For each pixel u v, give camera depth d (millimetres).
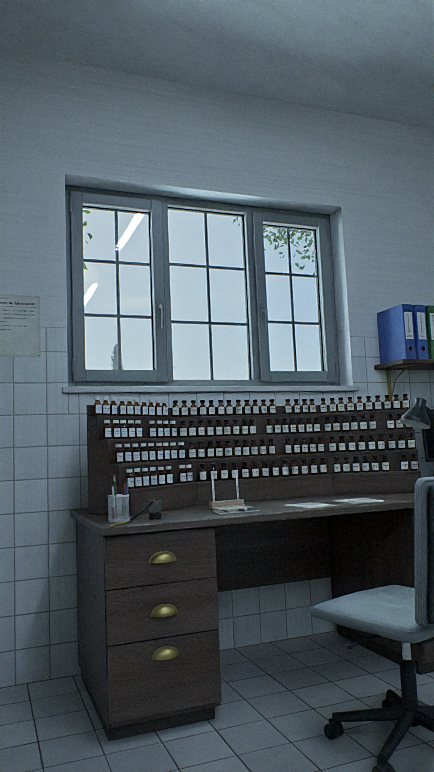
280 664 2831
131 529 2168
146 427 2857
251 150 3447
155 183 3215
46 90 3061
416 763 1914
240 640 3101
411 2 2795
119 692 2121
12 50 3011
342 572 3177
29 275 2929
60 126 3066
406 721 1968
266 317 3421
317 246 3685
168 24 2874
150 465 2677
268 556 3138
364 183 3705
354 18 2886
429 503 1773
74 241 3130
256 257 3498
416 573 1784
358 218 3659
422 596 1773
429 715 2037
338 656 2903
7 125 2971
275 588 3201
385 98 3574
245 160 3426
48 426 2882
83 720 2323
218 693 2246
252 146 3452
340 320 3634
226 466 2949
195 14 2815
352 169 3684
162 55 3099
